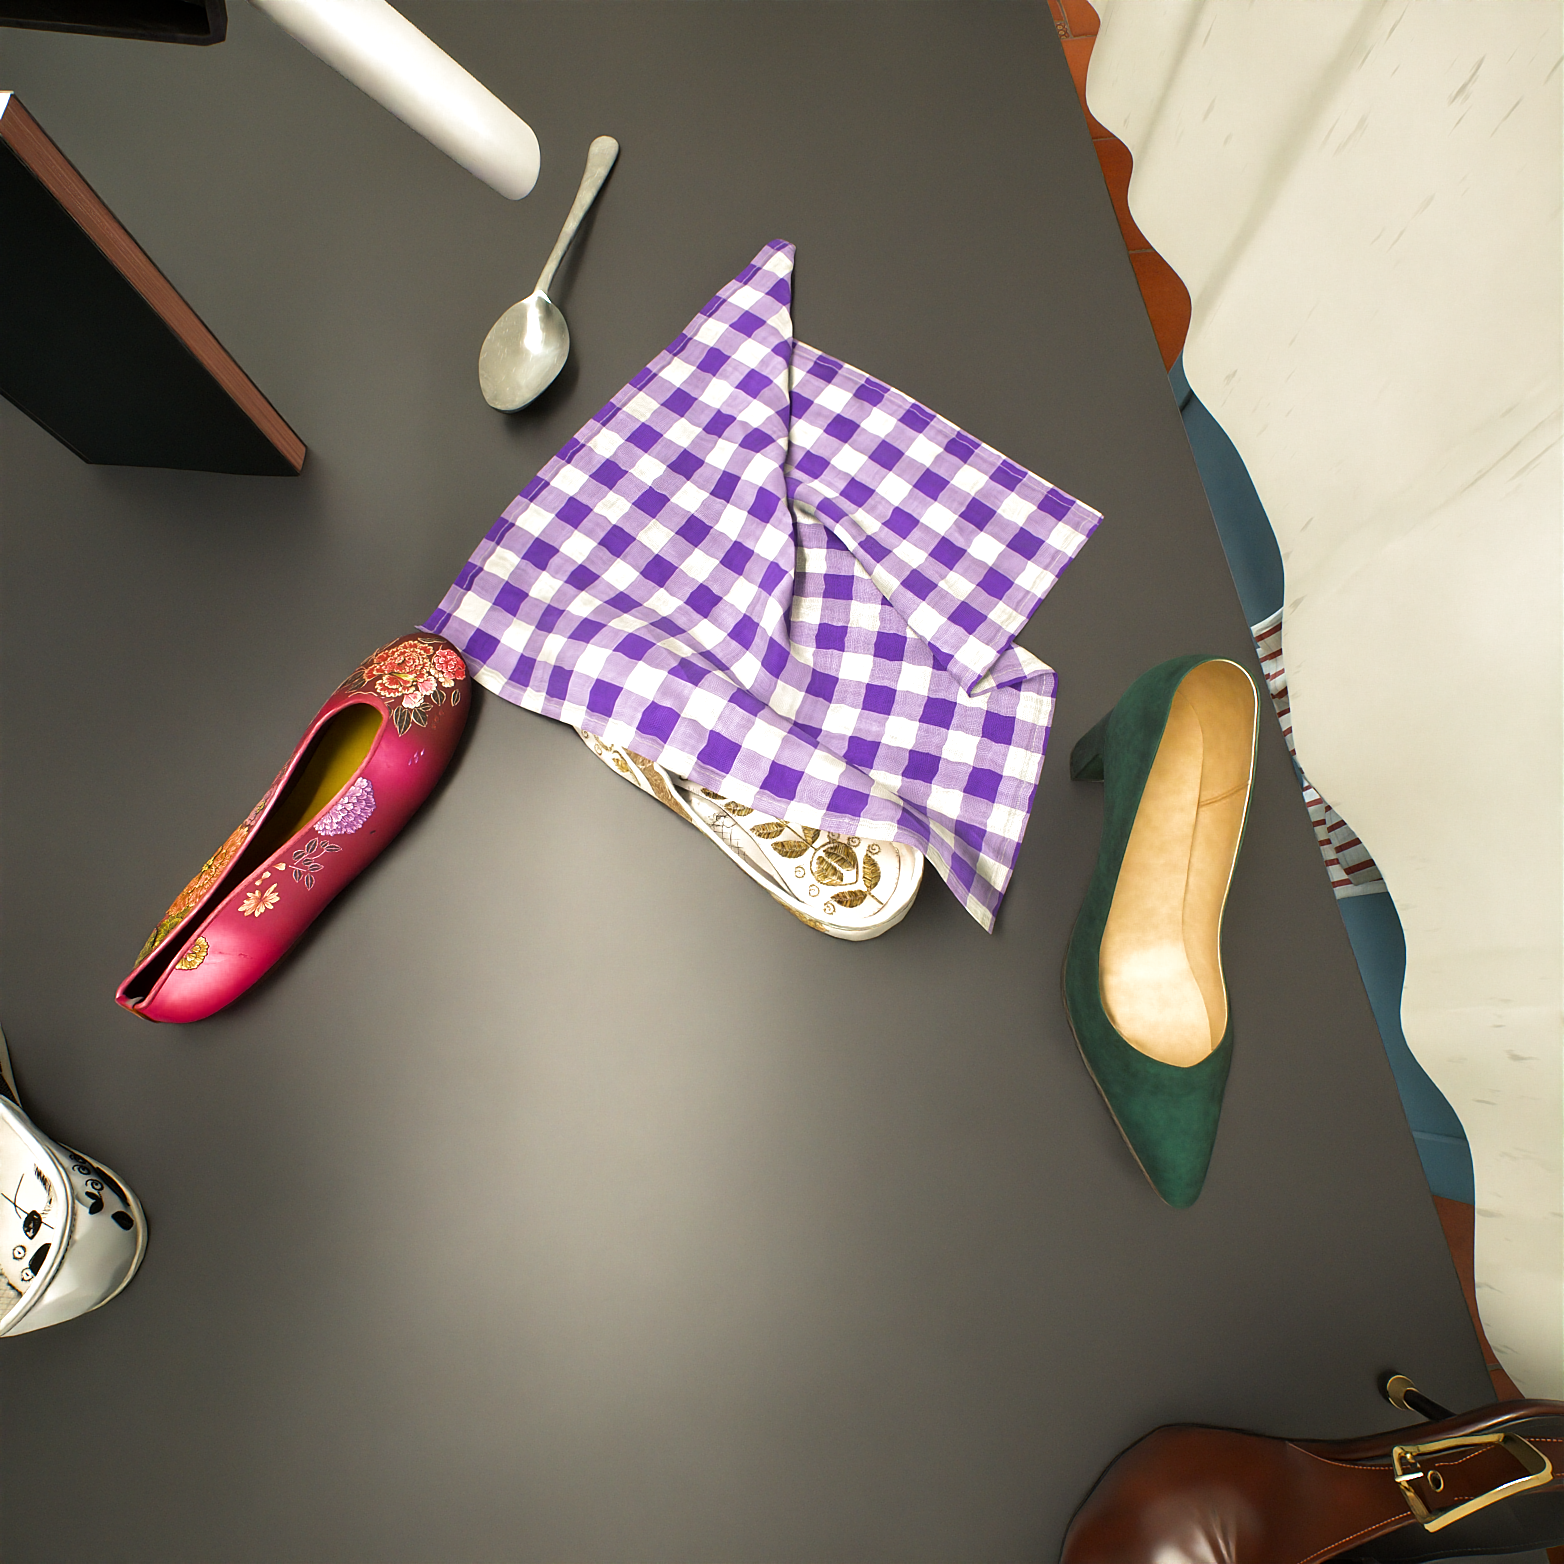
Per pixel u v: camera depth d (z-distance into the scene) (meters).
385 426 0.535
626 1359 0.379
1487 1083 0.376
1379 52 0.362
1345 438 0.434
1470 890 0.386
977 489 0.513
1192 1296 0.383
